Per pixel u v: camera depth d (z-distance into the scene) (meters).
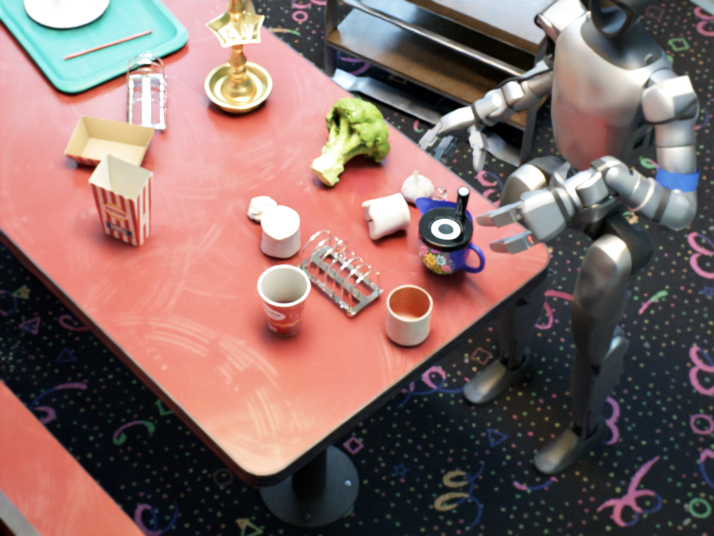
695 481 3.579
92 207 3.105
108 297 2.957
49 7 3.487
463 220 2.904
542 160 3.261
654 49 2.865
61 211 3.096
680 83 2.822
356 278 3.000
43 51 3.393
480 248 2.929
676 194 2.828
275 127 3.263
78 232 3.061
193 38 3.438
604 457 3.616
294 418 2.786
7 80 3.338
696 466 3.605
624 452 3.626
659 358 3.807
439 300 2.969
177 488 3.537
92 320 2.919
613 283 3.122
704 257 4.022
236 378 2.840
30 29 3.440
